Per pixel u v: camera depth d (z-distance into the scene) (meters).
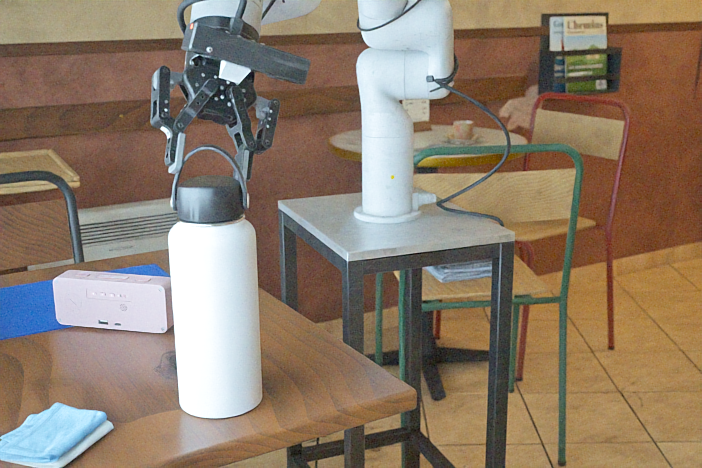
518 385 2.683
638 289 3.536
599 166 3.502
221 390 0.899
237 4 0.906
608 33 3.362
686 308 3.320
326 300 2.989
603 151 2.822
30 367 1.039
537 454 2.280
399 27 1.439
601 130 2.831
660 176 3.698
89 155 2.471
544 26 3.189
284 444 0.895
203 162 2.649
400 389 0.974
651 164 3.653
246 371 0.909
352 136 2.703
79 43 2.384
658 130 3.627
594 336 3.058
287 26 2.687
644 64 3.498
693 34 3.601
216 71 0.907
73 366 1.041
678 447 2.310
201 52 0.822
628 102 3.502
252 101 0.923
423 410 2.531
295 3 0.989
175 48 2.520
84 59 2.405
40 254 1.744
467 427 2.425
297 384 0.988
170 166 0.877
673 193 3.765
